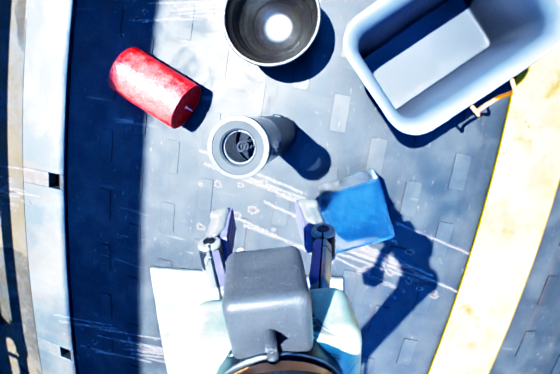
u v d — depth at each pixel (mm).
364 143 480
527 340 504
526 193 449
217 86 498
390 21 346
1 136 584
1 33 540
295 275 93
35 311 660
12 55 545
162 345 616
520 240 463
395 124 335
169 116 450
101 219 580
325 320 104
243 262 101
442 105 335
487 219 466
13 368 720
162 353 620
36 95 552
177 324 585
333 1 447
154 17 491
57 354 676
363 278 522
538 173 440
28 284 647
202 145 520
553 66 408
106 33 508
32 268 635
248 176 291
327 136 487
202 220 546
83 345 655
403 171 479
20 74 550
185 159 530
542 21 309
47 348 679
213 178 528
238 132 362
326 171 496
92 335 643
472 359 514
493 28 394
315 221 181
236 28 424
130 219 569
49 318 656
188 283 562
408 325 526
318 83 474
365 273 520
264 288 89
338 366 99
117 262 593
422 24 430
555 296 490
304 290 88
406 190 483
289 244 530
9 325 688
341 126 480
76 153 561
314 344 97
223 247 178
